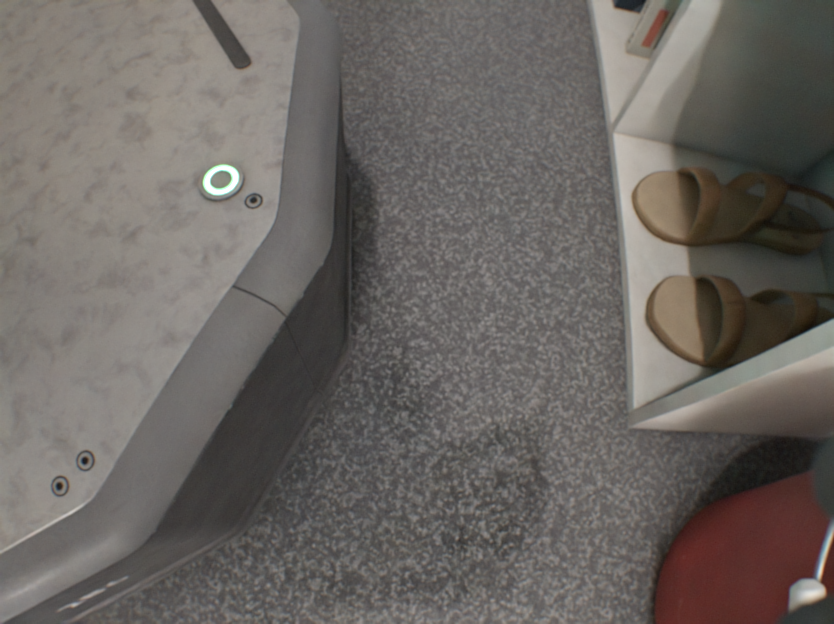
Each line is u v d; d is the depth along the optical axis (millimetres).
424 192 546
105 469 186
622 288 528
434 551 425
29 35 264
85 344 203
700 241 527
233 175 235
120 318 208
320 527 424
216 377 207
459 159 565
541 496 449
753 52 435
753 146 561
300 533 421
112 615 378
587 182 571
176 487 199
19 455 183
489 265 523
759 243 542
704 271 528
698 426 455
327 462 444
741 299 456
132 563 226
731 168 586
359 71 600
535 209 551
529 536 436
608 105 601
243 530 347
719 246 542
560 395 483
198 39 267
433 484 445
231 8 278
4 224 218
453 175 557
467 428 465
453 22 647
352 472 443
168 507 197
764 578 275
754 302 503
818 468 63
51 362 198
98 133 240
